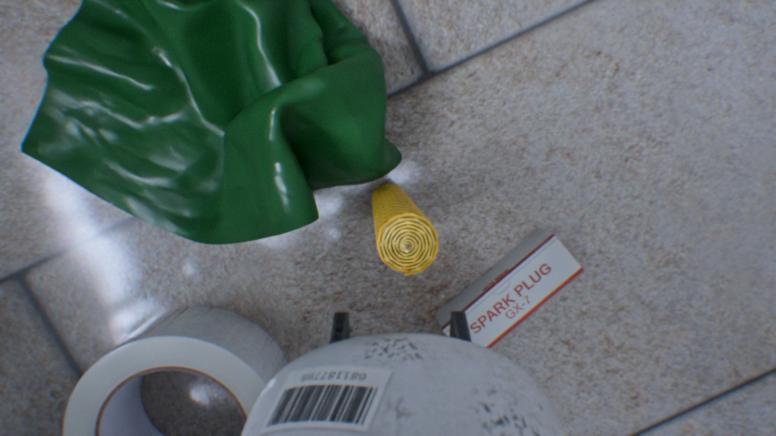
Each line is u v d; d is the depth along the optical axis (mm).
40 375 299
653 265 311
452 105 290
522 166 297
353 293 303
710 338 320
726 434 330
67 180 284
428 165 294
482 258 304
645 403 324
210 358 254
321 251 298
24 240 287
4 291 291
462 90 289
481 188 298
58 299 293
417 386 96
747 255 313
